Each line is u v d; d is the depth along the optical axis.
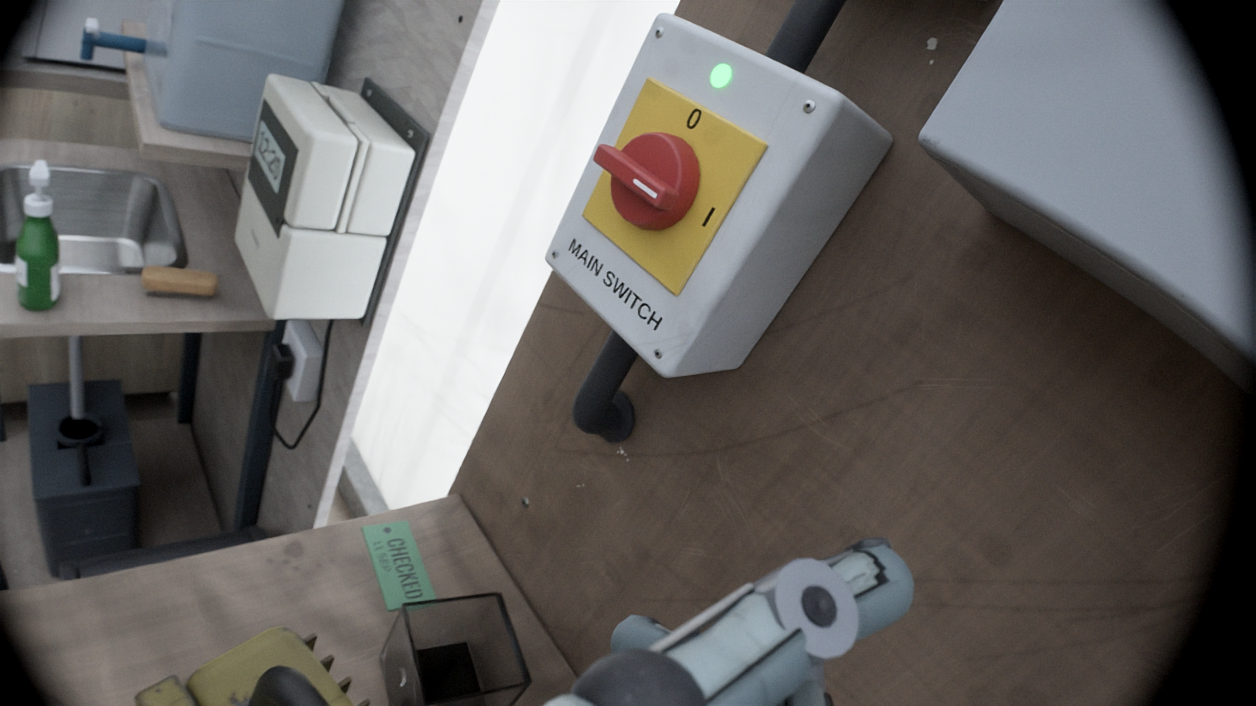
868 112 0.319
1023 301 0.272
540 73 1.037
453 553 0.549
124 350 1.311
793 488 0.361
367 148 0.528
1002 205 0.200
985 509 0.286
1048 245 0.246
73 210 0.876
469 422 1.237
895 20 0.305
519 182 1.089
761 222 0.278
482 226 1.174
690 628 0.091
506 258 1.125
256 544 0.464
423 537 0.549
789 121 0.264
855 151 0.286
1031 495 0.271
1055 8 0.143
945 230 0.295
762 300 0.332
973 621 0.289
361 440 1.607
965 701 0.290
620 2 0.905
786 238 0.300
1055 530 0.263
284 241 0.538
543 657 0.500
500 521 0.573
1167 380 0.229
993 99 0.157
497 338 1.154
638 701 0.073
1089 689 0.248
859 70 0.321
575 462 0.496
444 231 1.272
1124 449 0.242
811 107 0.256
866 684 0.330
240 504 0.990
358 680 0.413
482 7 0.503
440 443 1.322
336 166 0.520
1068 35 0.142
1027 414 0.272
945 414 0.299
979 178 0.164
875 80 0.315
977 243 0.285
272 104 0.556
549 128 1.026
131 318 0.671
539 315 0.521
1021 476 0.274
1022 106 0.152
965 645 0.292
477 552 0.563
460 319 1.242
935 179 0.297
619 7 0.907
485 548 0.571
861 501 0.332
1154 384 0.233
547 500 0.523
